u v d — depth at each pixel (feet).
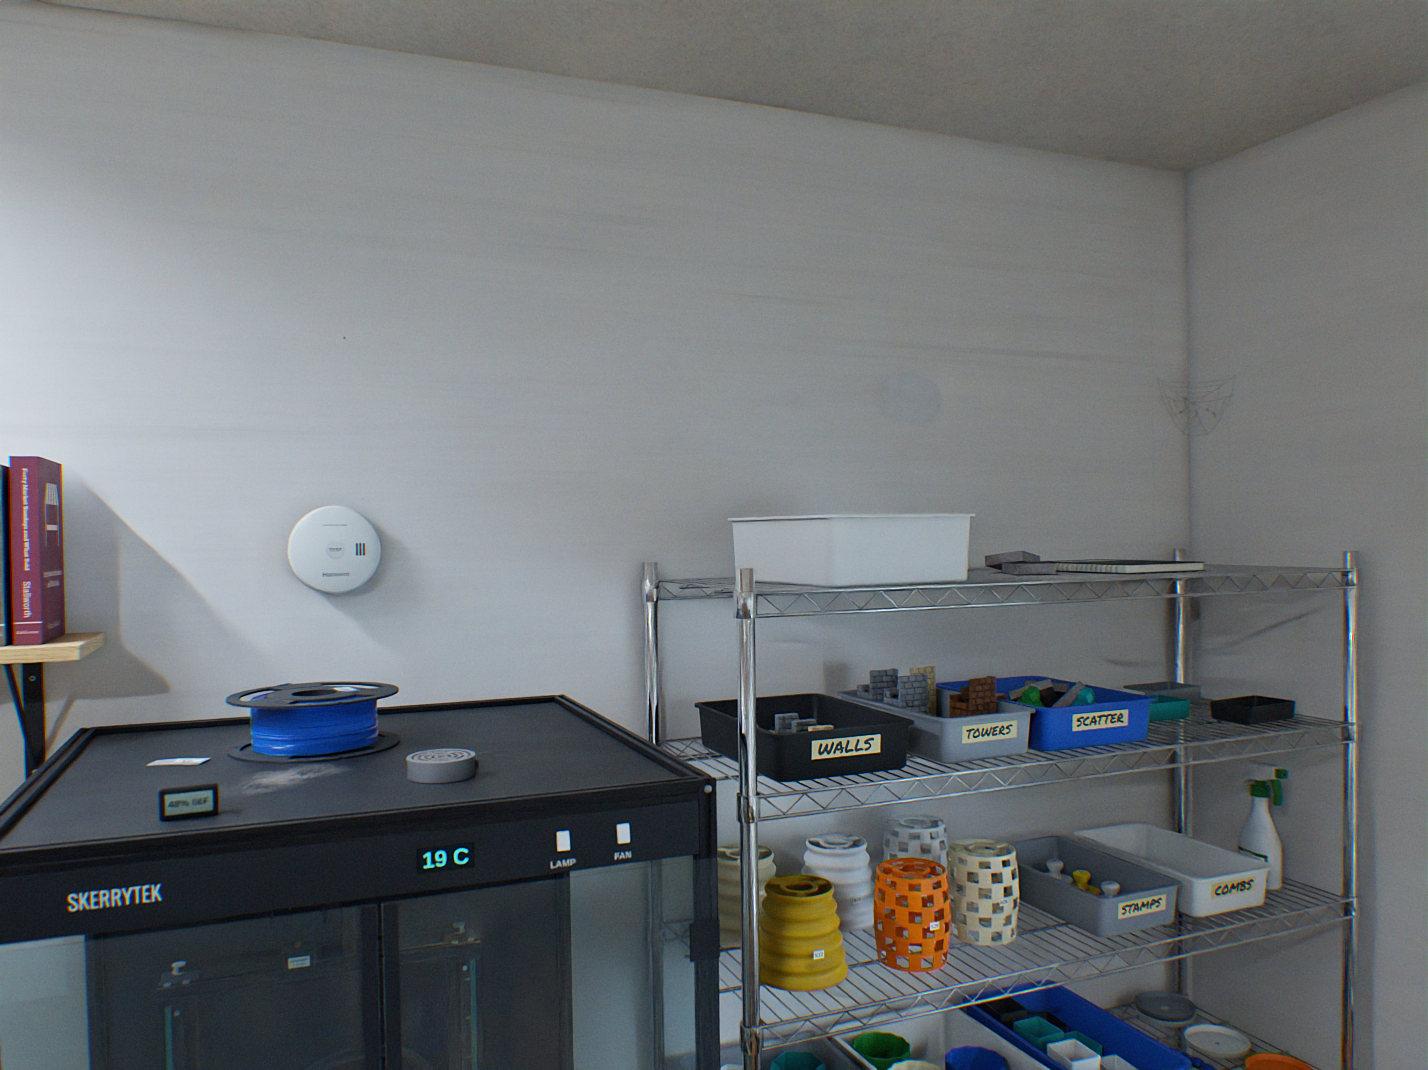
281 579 5.142
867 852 6.394
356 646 5.276
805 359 6.212
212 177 5.010
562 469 5.667
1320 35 5.259
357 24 5.033
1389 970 6.046
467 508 5.478
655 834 3.429
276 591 5.133
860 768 4.930
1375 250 6.058
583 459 5.710
